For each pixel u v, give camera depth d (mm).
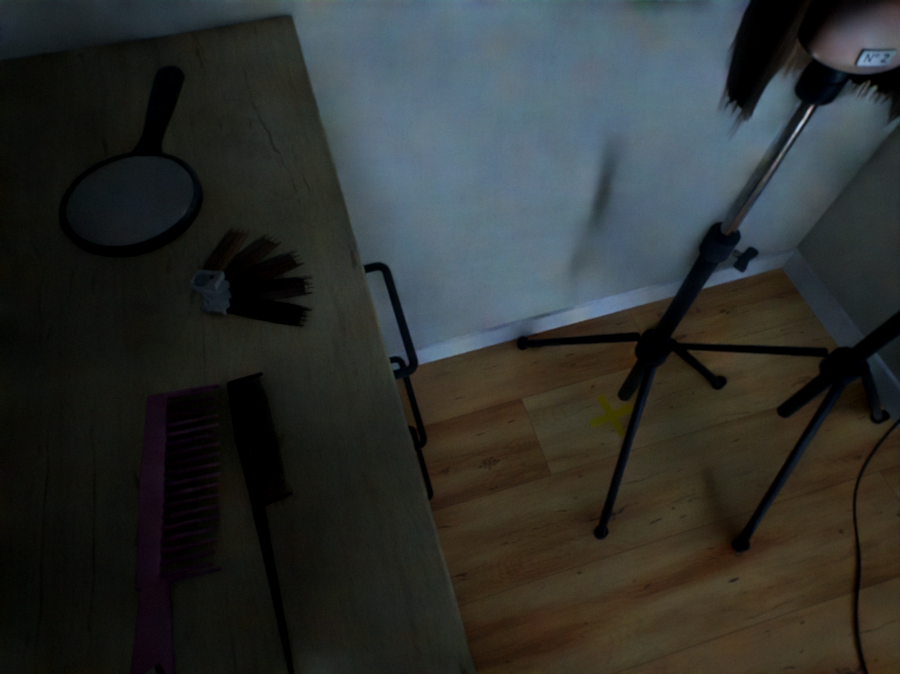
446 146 893
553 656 1148
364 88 769
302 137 569
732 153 1122
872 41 520
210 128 575
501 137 911
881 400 1398
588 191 1088
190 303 477
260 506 394
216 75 613
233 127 576
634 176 1091
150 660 350
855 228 1358
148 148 546
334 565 379
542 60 814
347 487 404
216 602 369
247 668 352
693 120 1010
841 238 1401
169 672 347
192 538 388
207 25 650
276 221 519
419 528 390
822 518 1276
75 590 373
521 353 1470
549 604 1191
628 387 1223
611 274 1377
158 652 352
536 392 1418
